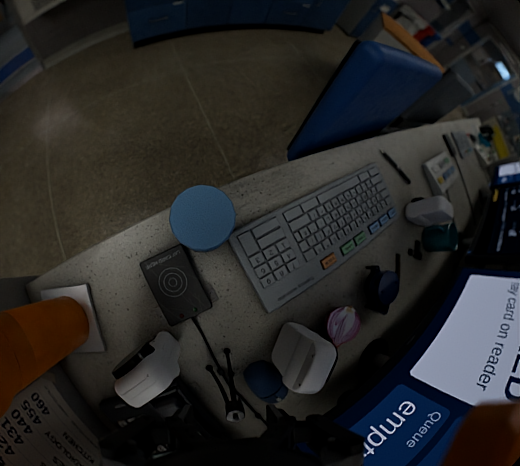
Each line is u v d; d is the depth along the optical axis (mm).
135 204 959
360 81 224
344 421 181
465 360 148
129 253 284
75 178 868
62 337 163
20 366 75
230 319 312
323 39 1593
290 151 469
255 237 325
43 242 767
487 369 107
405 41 708
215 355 297
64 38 674
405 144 501
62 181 839
